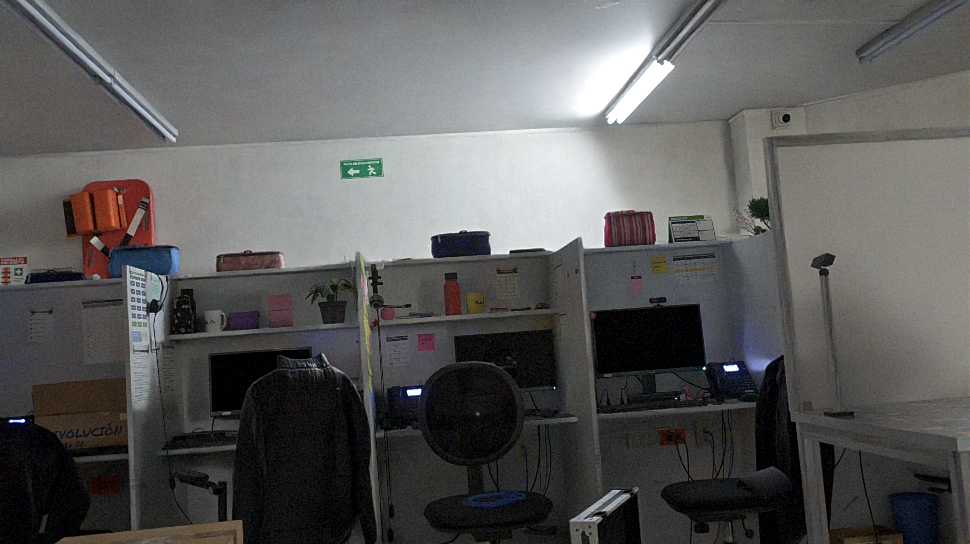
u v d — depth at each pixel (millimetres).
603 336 3964
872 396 2769
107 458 3467
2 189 5898
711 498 3139
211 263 5976
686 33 4337
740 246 4011
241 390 3842
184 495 3864
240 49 4244
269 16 3863
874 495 4190
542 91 5333
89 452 3476
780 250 2757
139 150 5991
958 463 1922
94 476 3884
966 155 2869
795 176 2815
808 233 2801
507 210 6192
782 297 2745
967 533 1906
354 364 4029
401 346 4055
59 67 4311
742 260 3999
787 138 2793
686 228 4180
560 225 6216
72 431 3624
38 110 4980
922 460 2058
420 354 4060
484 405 3486
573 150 6274
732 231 6324
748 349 3995
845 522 4166
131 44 4076
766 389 3482
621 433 4110
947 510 4005
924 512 3955
